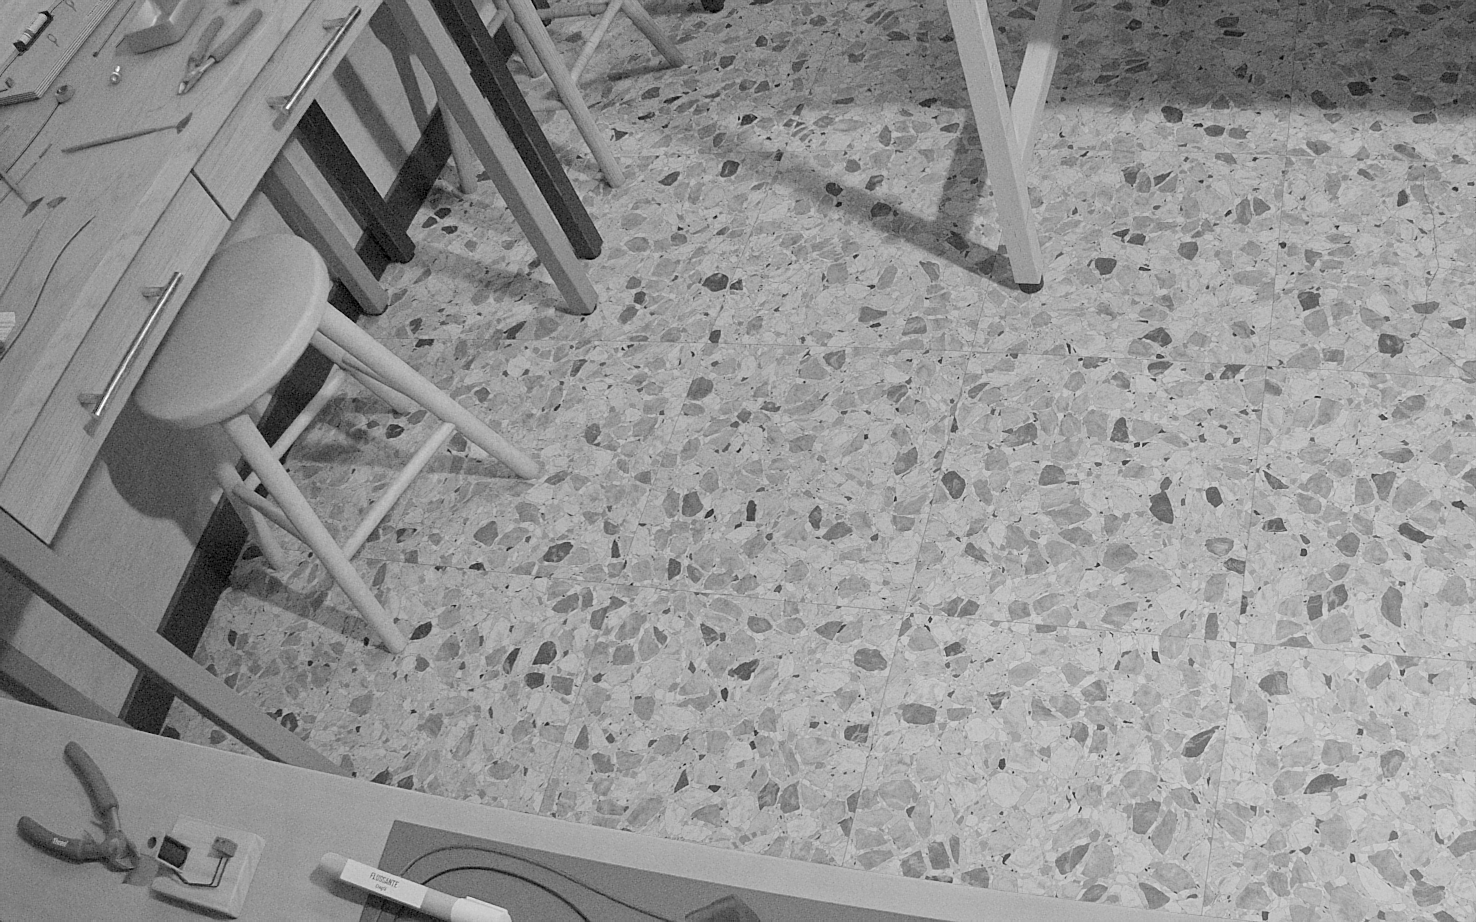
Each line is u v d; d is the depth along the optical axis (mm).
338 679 1694
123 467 1621
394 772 1604
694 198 2068
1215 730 1468
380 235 2057
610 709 1603
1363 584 1532
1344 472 1614
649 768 1553
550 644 1667
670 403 1846
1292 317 1751
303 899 693
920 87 2120
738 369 1858
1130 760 1466
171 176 1113
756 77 2210
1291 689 1479
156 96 1180
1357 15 2059
